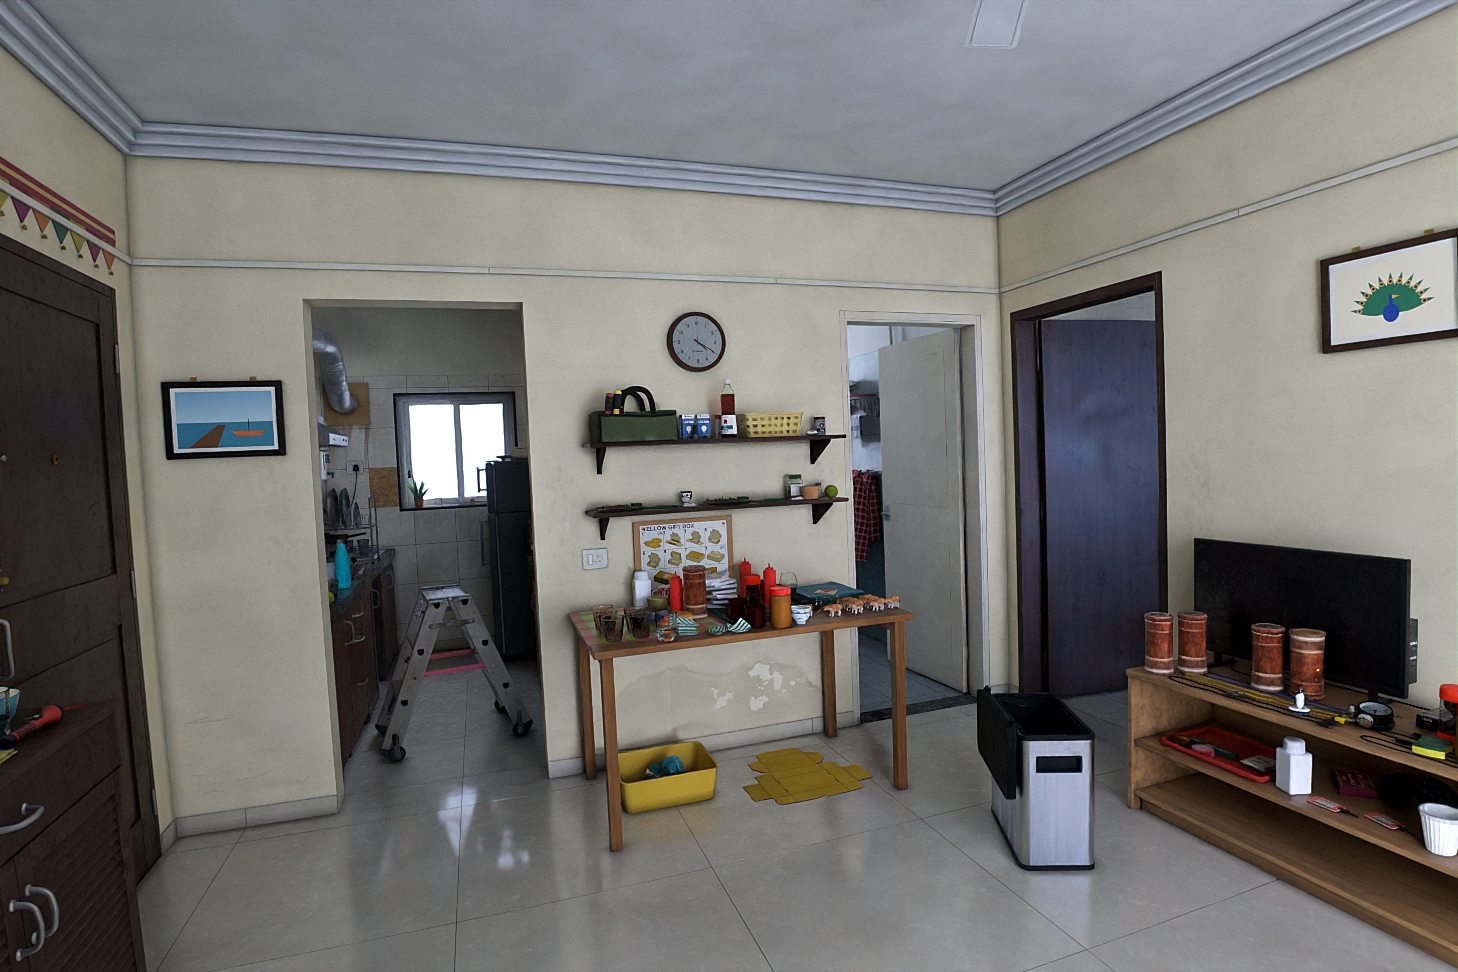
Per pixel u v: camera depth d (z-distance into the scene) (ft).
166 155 8.994
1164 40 7.935
